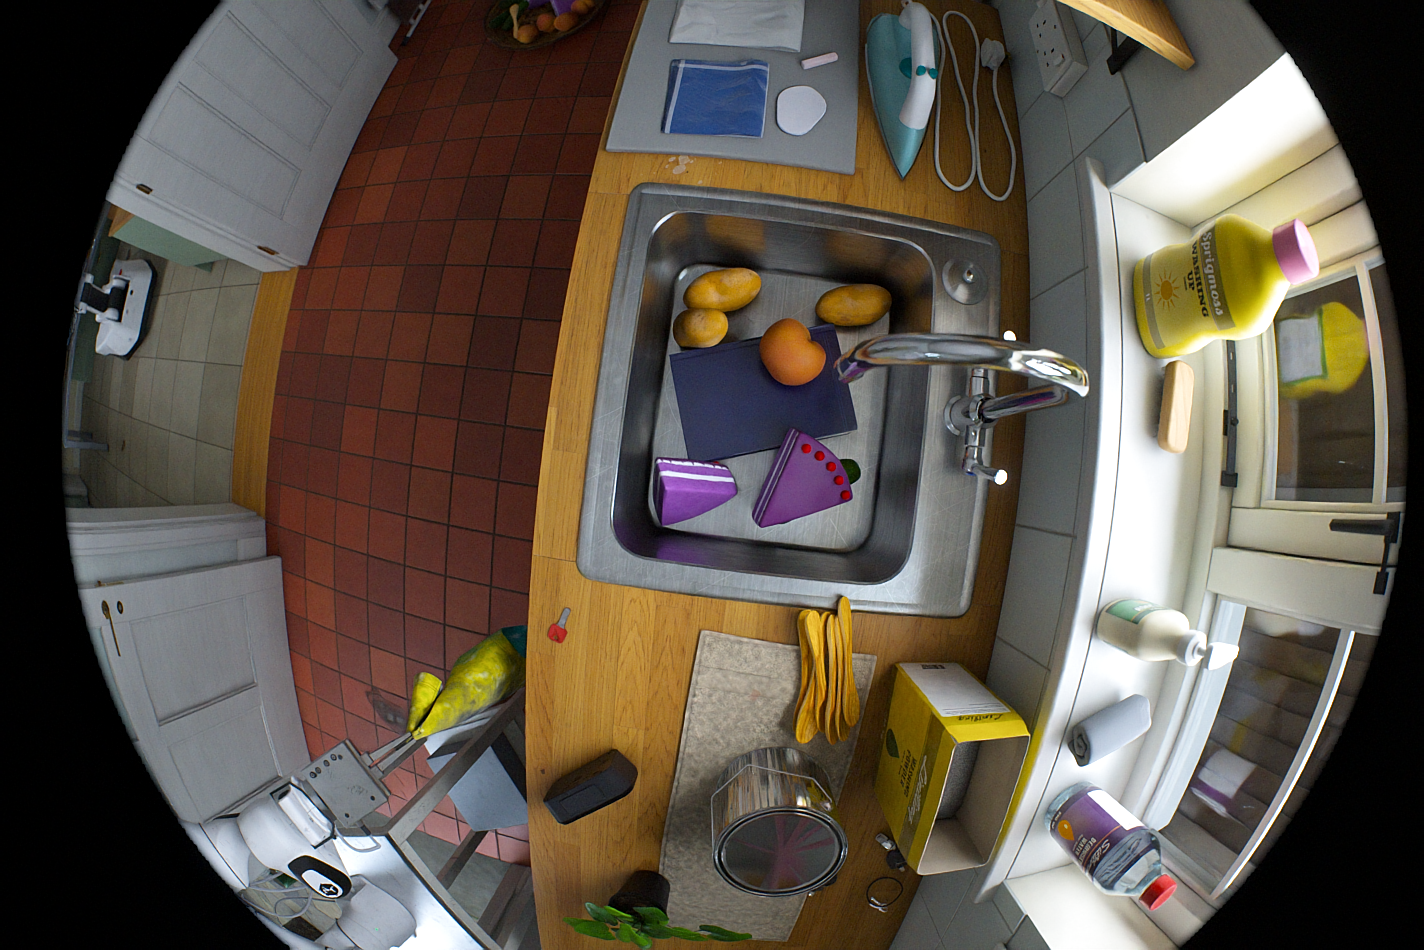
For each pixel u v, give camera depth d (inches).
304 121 52.14
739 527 34.75
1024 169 28.60
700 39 28.54
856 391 35.05
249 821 13.20
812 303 35.27
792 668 27.63
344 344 64.37
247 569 54.61
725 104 28.29
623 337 28.38
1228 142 12.33
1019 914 15.73
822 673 26.79
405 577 63.21
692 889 27.01
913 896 27.04
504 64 65.97
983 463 28.03
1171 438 18.02
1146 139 16.29
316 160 58.22
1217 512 17.84
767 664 27.64
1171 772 16.94
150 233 39.30
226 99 33.43
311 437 63.88
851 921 26.98
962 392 28.22
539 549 28.06
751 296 33.69
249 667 52.13
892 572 28.32
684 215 29.09
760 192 28.65
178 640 37.35
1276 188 12.37
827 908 27.06
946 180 28.55
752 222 29.21
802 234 29.84
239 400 64.07
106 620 21.02
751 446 32.38
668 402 35.06
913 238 28.56
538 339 64.23
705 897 26.98
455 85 65.91
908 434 30.40
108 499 63.56
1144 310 18.74
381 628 62.85
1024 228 28.69
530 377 64.06
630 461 30.62
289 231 58.11
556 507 28.15
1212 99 11.09
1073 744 18.35
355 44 53.91
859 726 27.45
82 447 48.51
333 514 63.47
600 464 28.13
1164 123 14.73
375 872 25.73
